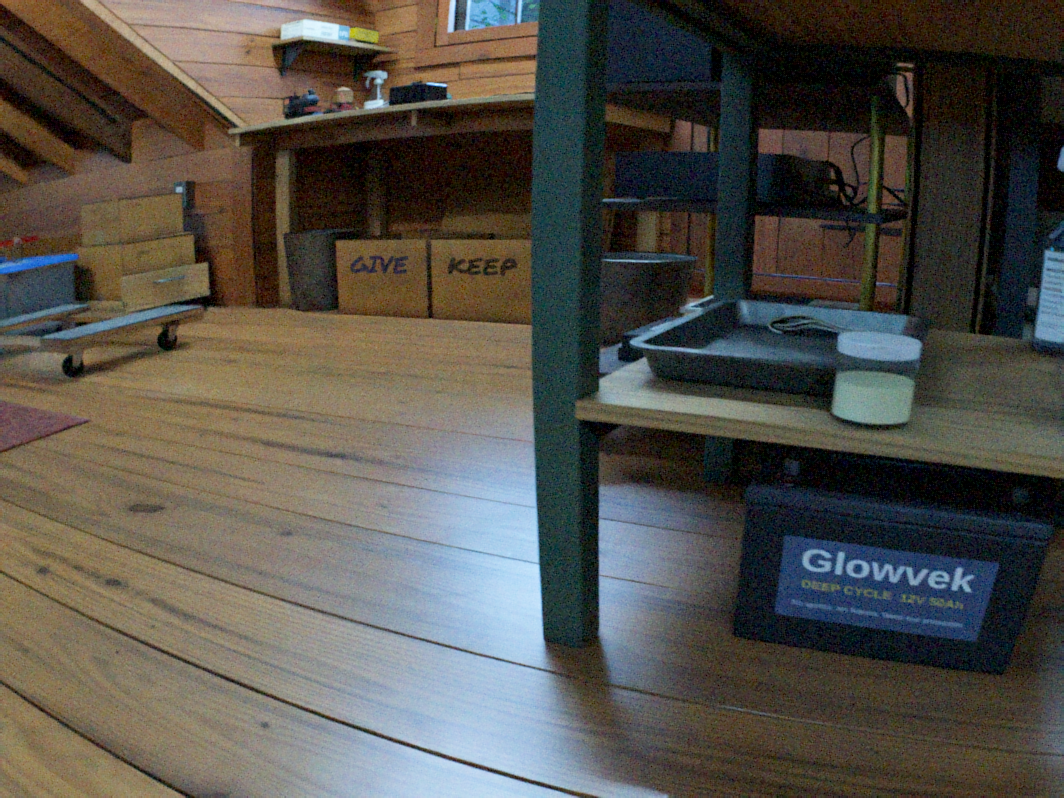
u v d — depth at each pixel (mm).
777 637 710
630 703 625
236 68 2223
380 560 853
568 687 644
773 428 566
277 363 1771
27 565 765
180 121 2358
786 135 2466
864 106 1069
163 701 569
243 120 2344
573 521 650
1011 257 988
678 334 745
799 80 1021
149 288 2348
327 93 2669
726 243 977
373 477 1092
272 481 1063
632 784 528
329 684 624
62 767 462
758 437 572
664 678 661
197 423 1316
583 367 604
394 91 2065
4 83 2231
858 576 661
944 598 643
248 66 2269
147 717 544
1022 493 624
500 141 2804
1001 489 666
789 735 585
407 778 518
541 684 647
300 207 2735
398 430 1298
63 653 611
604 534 938
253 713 572
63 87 2206
